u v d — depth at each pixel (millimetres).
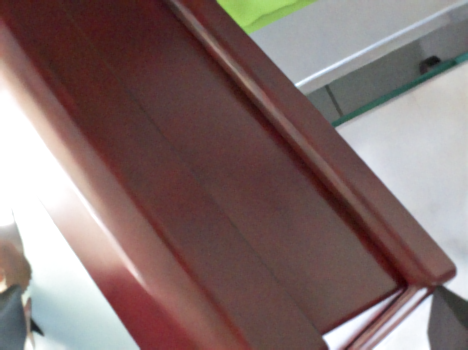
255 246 113
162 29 144
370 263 123
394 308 126
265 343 96
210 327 96
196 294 98
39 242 118
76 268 112
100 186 105
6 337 114
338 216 128
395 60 1217
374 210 128
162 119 124
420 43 1217
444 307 117
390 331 130
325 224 125
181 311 97
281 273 112
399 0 357
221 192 118
